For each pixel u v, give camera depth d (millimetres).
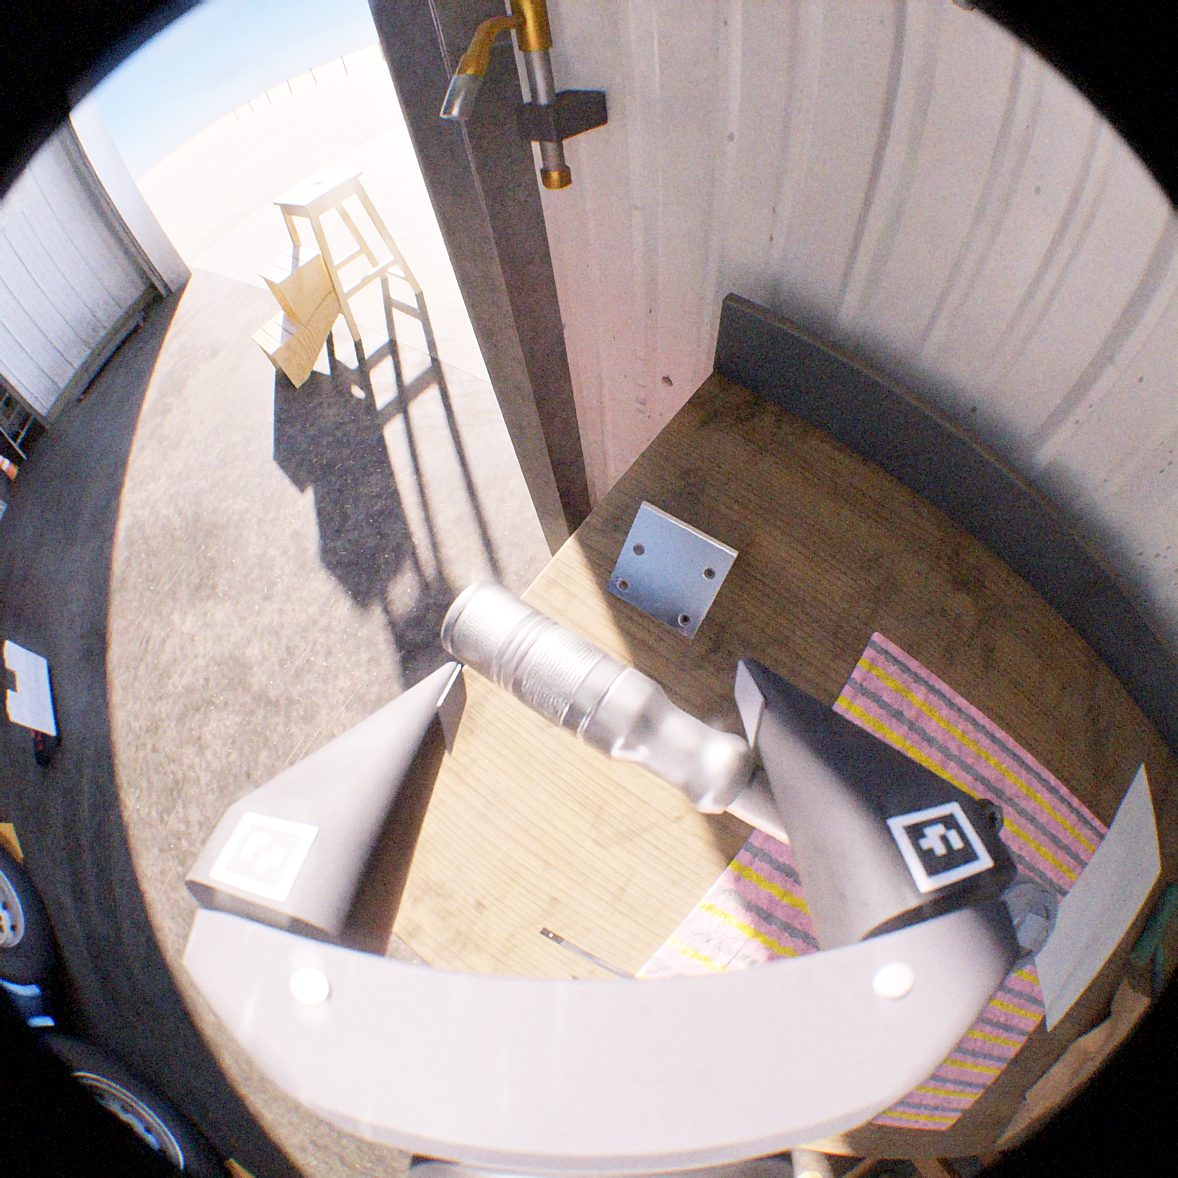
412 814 103
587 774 367
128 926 1007
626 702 135
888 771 89
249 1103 732
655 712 136
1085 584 306
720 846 338
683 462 453
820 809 88
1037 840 287
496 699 392
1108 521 290
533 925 327
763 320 388
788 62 184
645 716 135
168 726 1297
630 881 335
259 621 1399
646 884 333
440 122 311
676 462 453
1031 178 135
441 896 339
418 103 293
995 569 388
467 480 1495
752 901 316
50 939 808
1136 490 237
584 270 553
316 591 1414
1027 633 362
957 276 262
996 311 259
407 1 157
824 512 424
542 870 343
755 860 328
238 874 65
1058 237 156
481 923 330
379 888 80
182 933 1023
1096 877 247
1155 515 225
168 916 1044
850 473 436
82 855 1108
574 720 138
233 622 1408
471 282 540
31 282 1290
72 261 1611
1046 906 94
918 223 250
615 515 439
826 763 96
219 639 1391
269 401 1760
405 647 1327
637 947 315
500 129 337
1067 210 130
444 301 1844
